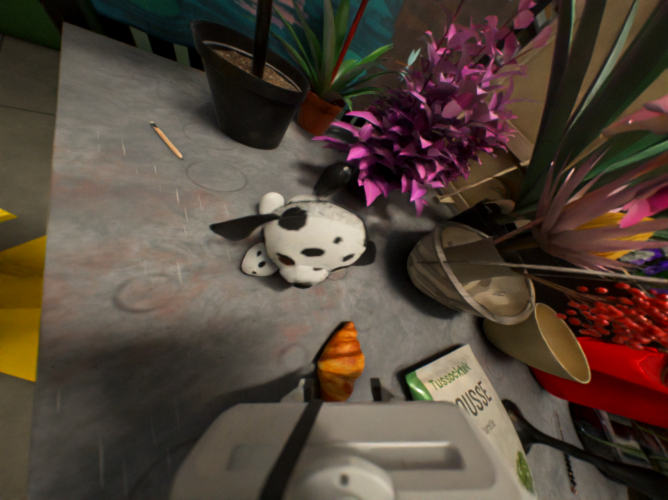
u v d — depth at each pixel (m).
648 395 0.301
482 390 0.286
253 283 0.245
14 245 0.549
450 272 0.260
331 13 0.282
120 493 0.133
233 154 0.337
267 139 0.355
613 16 0.405
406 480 0.092
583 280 0.553
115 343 0.165
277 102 0.284
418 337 0.334
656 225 0.156
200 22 0.245
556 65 0.247
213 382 0.183
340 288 0.306
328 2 0.269
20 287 0.384
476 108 0.233
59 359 0.148
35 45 0.870
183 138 0.303
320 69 0.408
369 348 0.279
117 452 0.140
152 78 0.334
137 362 0.166
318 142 0.499
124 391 0.155
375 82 0.550
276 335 0.229
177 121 0.314
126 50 0.337
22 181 0.624
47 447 0.129
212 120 0.354
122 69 0.313
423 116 0.282
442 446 0.110
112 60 0.312
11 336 0.468
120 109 0.276
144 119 0.287
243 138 0.345
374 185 0.340
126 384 0.157
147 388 0.162
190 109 0.341
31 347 0.474
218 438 0.117
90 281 0.177
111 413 0.147
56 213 0.188
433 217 0.615
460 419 0.127
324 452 0.109
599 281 0.529
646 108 0.161
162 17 0.324
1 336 0.461
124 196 0.224
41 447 0.128
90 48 0.303
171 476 0.146
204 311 0.207
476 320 0.445
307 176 0.407
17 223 0.573
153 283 0.198
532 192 0.382
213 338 0.199
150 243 0.213
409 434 0.117
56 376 0.144
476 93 0.222
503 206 0.444
